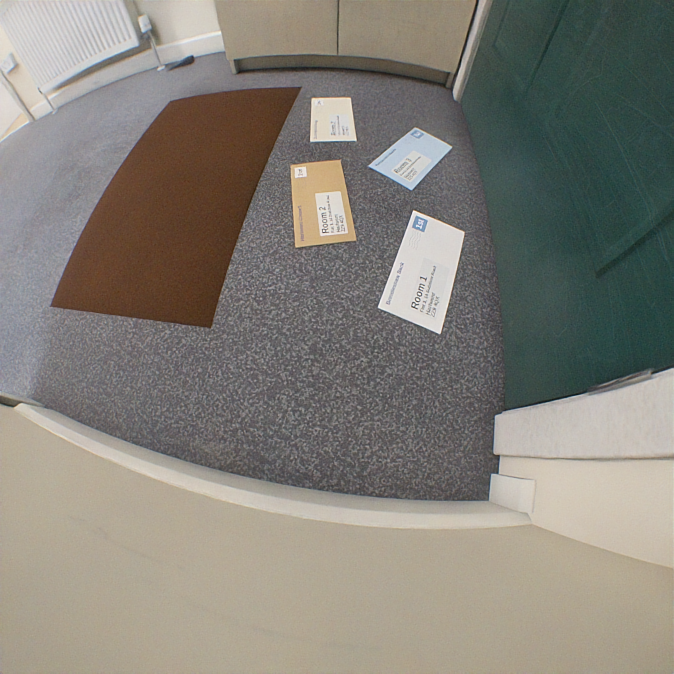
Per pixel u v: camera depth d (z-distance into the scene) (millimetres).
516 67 327
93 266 462
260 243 479
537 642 72
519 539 222
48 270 469
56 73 574
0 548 52
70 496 143
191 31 674
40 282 460
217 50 775
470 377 419
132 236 481
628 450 152
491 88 441
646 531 117
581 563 141
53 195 551
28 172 618
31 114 761
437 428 397
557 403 262
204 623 82
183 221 489
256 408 400
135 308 435
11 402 295
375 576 159
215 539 174
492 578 148
